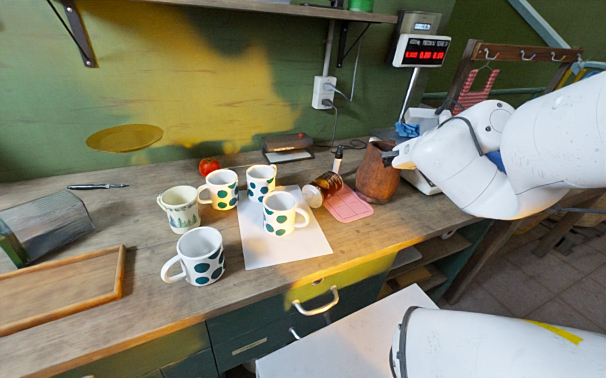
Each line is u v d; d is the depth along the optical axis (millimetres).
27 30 595
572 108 169
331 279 619
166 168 858
